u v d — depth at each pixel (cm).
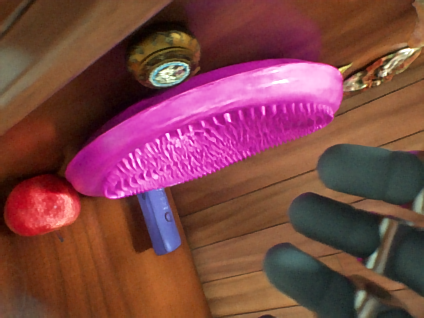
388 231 6.6
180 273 54.9
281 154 53.0
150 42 11.9
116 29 8.2
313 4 15.5
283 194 52.7
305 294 6.6
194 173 41.9
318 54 23.0
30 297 29.1
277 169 53.3
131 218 48.4
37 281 30.3
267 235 54.0
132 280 42.8
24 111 10.7
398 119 44.4
